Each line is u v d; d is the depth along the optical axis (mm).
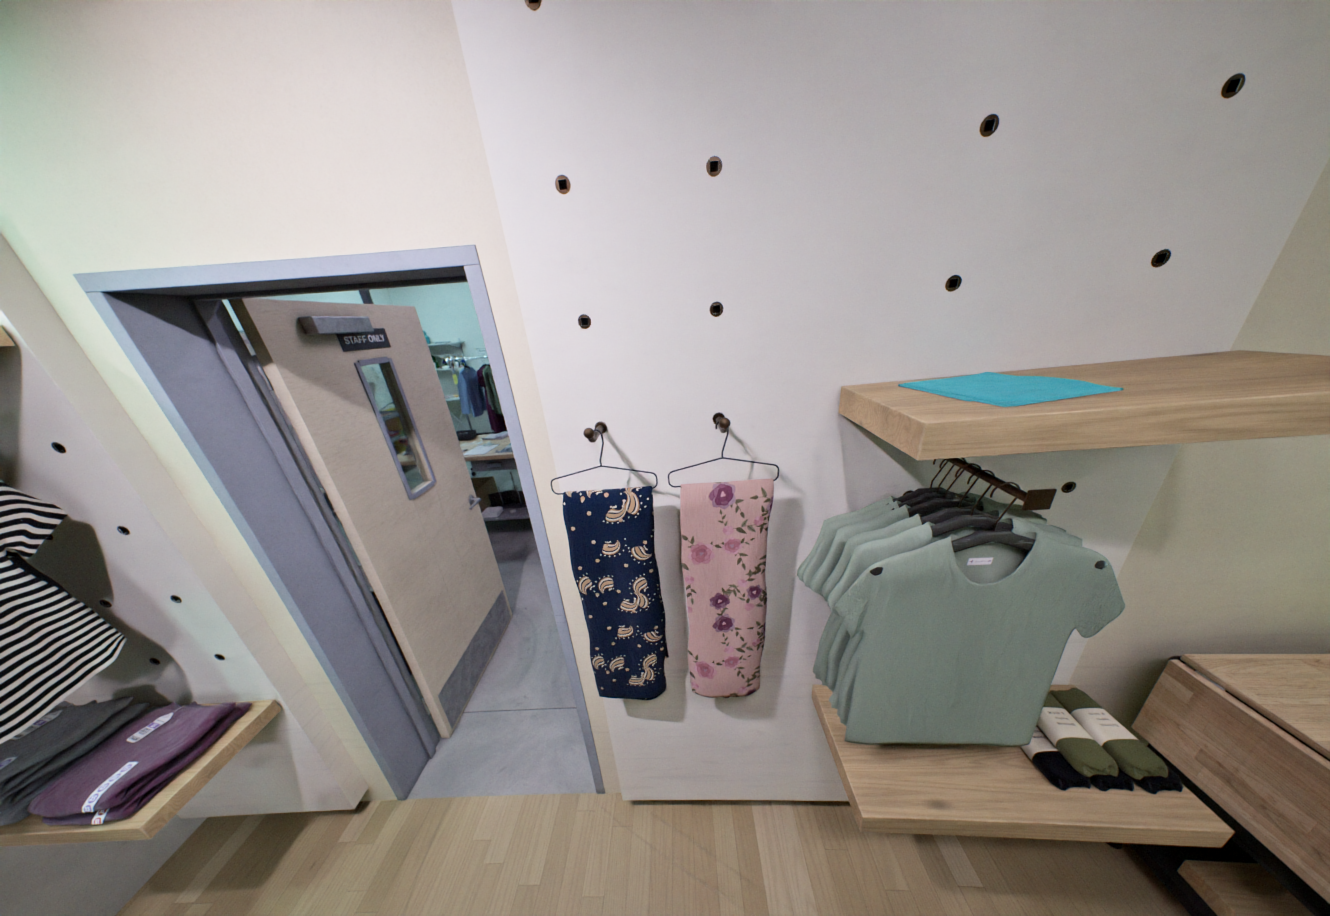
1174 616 1246
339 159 850
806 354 895
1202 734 1142
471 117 812
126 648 1353
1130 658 1320
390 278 1037
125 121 844
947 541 768
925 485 1016
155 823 1128
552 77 722
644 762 1527
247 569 1307
